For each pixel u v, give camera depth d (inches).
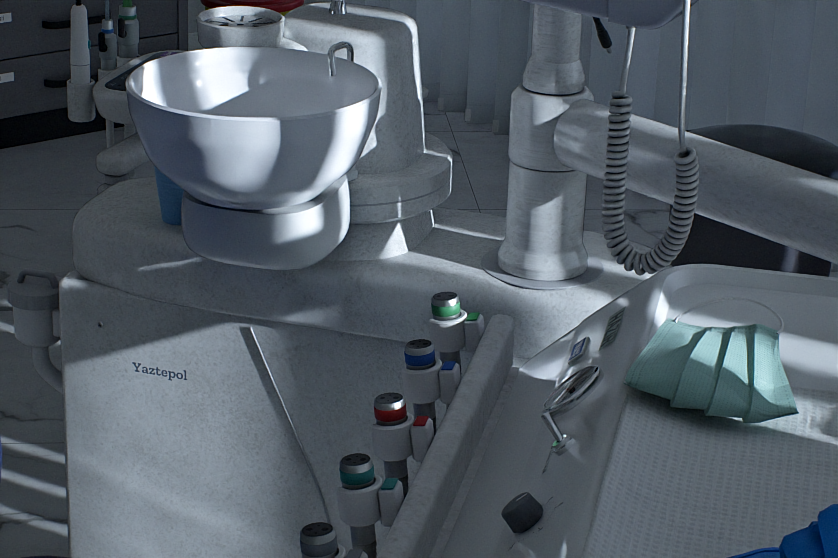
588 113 88.31
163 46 203.01
